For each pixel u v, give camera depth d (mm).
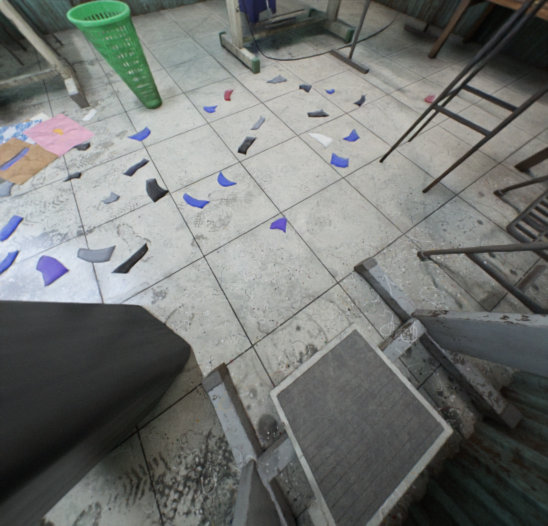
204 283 478
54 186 610
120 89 852
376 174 640
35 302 246
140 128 737
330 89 861
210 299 462
